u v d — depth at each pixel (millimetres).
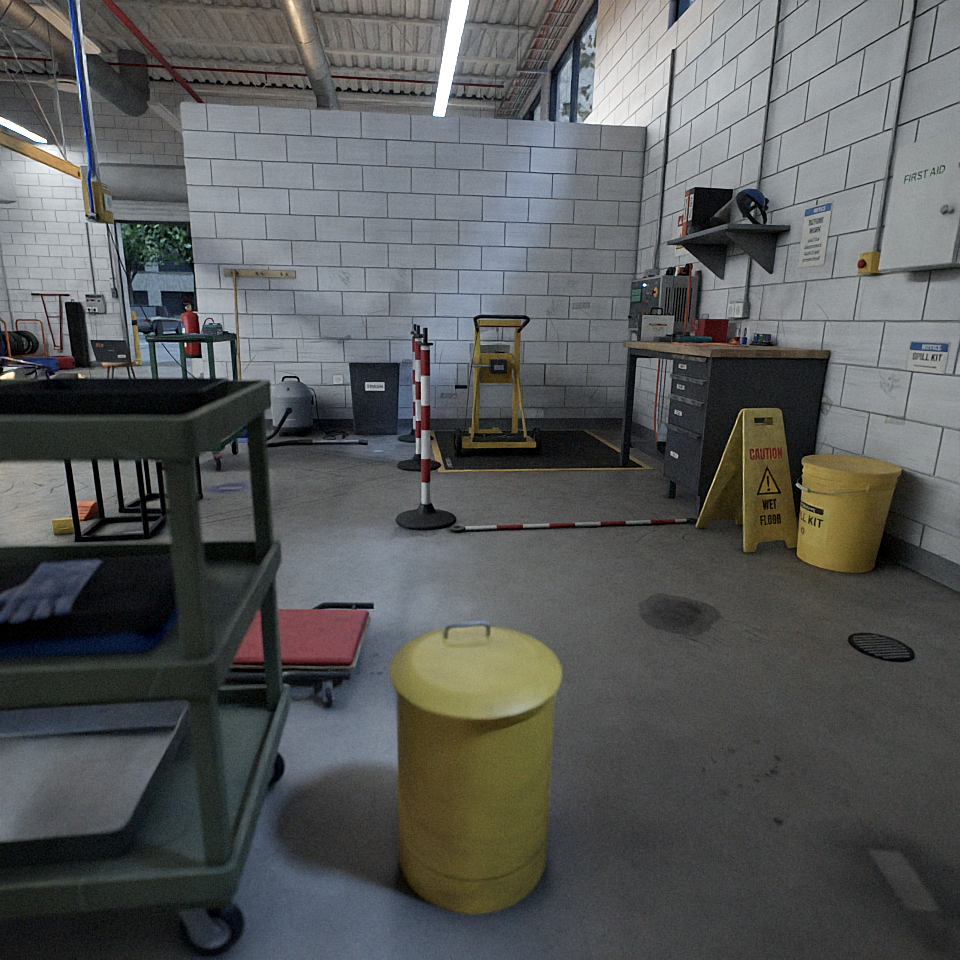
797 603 2272
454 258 5427
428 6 8385
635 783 1372
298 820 1257
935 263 2304
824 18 3108
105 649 907
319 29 9052
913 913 1078
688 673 1807
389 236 5324
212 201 5107
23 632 892
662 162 4971
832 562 2579
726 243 3997
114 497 3460
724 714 1620
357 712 1605
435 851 1052
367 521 3117
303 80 11089
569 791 1346
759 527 2785
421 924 1045
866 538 2523
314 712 1602
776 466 2821
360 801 1309
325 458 4502
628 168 5411
